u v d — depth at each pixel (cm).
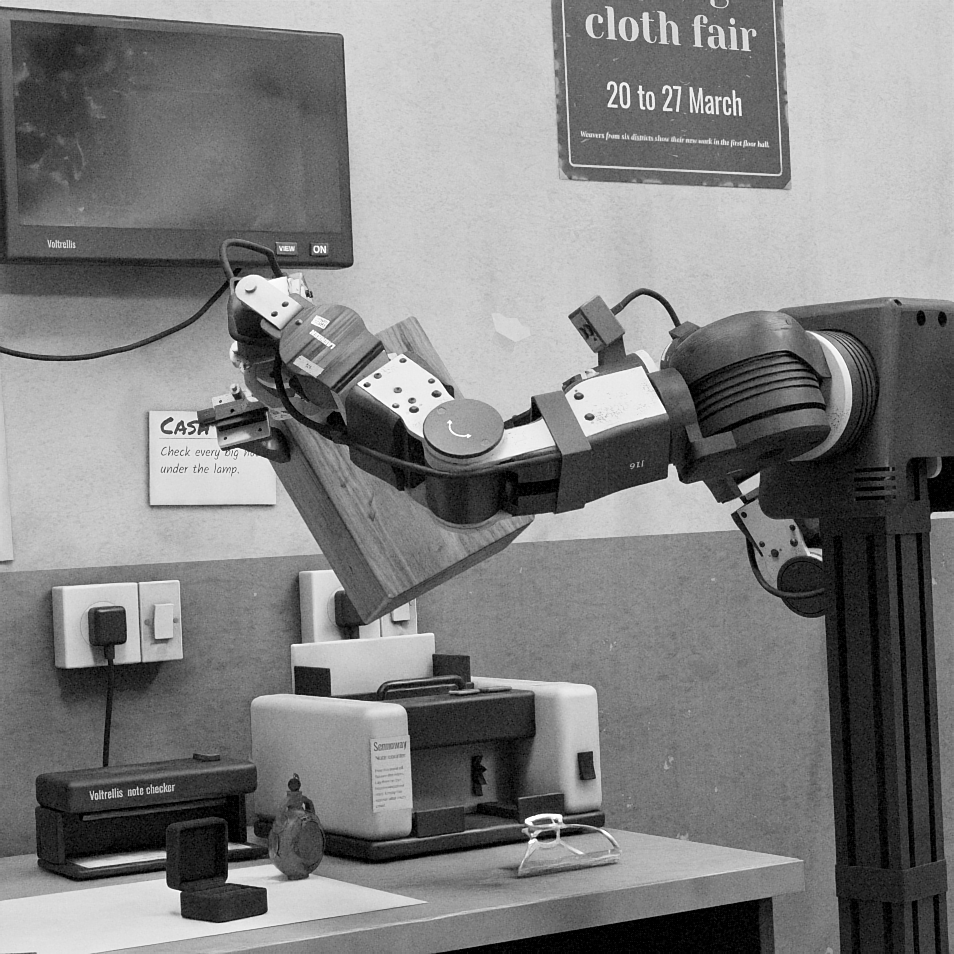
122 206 238.6
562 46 279.6
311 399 172.7
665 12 288.2
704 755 287.9
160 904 205.0
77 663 240.1
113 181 238.2
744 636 291.9
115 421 246.9
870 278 305.2
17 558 240.6
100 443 245.9
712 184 291.3
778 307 296.6
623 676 281.7
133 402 248.1
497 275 273.7
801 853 295.8
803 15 300.4
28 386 241.8
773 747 293.9
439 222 269.6
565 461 162.8
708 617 289.0
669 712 285.2
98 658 241.4
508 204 274.8
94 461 245.5
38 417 242.3
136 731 247.1
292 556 257.8
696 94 290.4
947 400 179.4
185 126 242.8
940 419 178.5
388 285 265.6
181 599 250.4
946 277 312.6
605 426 164.8
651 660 284.0
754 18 295.9
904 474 174.6
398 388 166.6
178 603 246.5
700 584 288.5
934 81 312.5
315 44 251.4
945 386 179.2
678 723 285.9
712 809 288.3
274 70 248.6
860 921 180.4
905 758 179.7
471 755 239.9
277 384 172.7
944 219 312.7
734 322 167.5
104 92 238.0
